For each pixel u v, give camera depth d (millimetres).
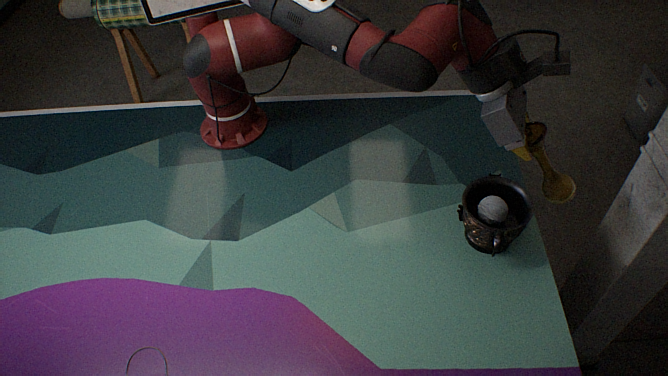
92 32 3404
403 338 959
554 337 938
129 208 1237
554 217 2033
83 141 1435
